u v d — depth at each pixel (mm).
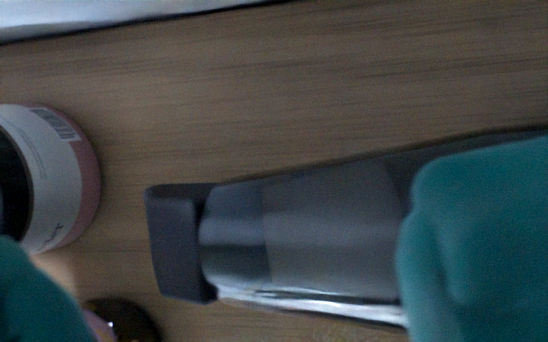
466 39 383
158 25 450
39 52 486
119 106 468
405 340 416
